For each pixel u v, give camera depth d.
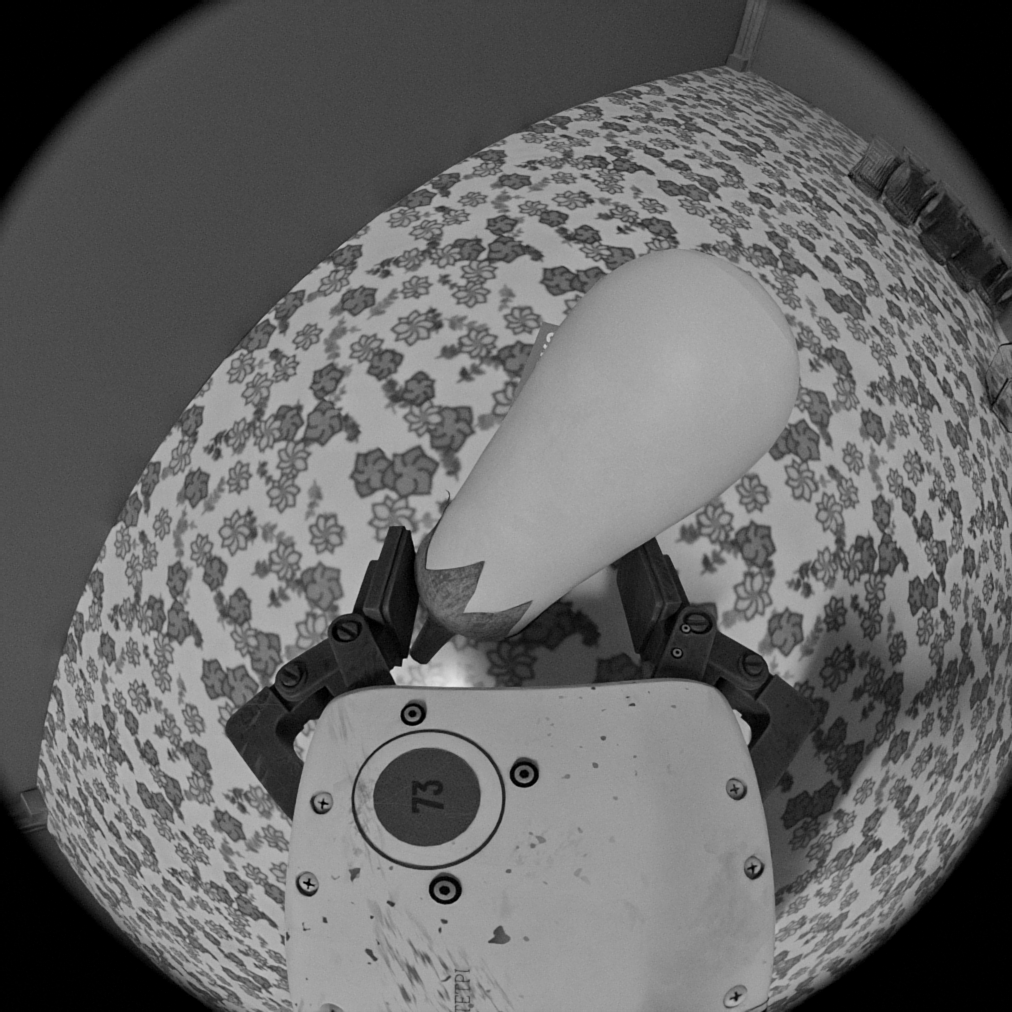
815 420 0.212
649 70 0.307
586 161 0.275
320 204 0.219
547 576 0.116
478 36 0.166
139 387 0.193
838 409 0.212
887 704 0.166
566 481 0.102
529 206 0.261
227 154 0.135
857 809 0.149
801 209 0.259
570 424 0.098
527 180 0.270
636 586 0.127
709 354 0.079
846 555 0.192
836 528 0.196
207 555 0.216
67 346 0.125
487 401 0.225
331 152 0.189
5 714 0.130
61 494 0.167
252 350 0.248
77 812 0.165
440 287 0.246
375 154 0.217
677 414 0.085
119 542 0.224
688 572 0.198
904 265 0.244
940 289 0.237
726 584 0.195
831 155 0.295
